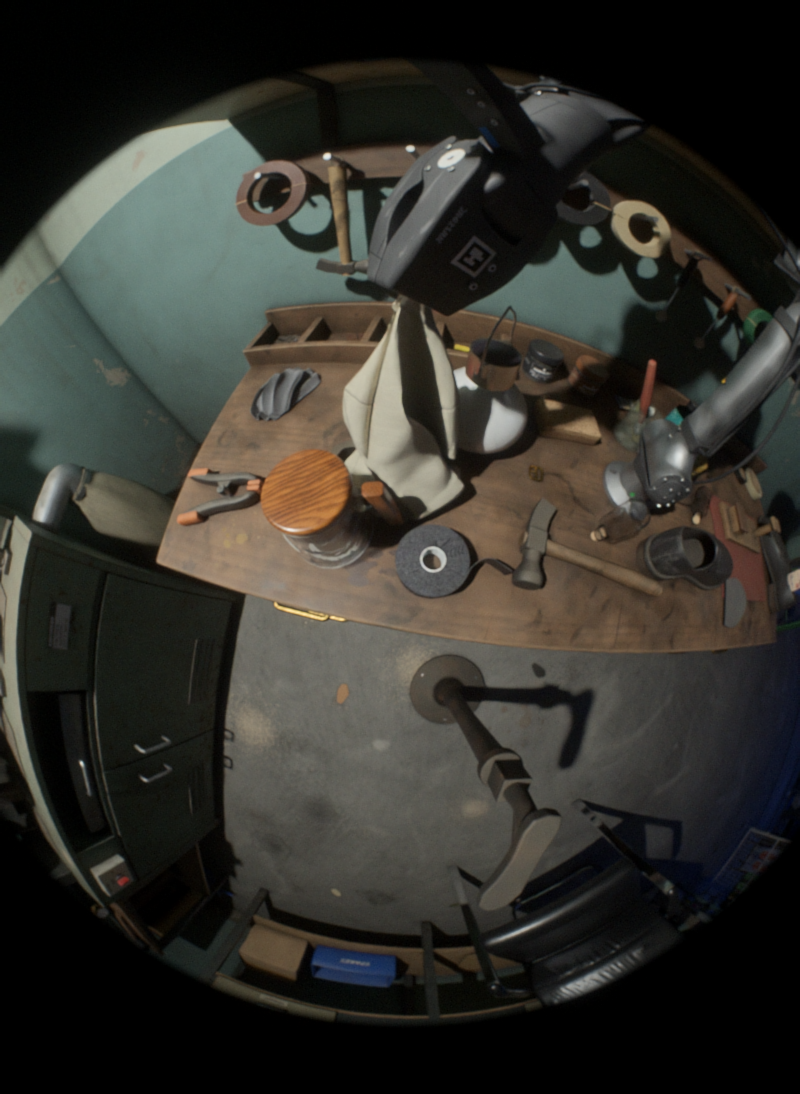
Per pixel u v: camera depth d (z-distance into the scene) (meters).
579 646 0.303
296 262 0.316
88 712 0.238
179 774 0.468
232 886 0.438
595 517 0.355
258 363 0.445
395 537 0.345
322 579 0.329
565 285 0.289
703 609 0.308
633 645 0.299
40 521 0.243
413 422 0.222
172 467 0.895
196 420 0.848
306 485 0.231
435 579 0.304
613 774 0.690
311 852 0.605
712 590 0.317
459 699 0.645
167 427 0.804
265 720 0.794
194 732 0.591
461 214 0.070
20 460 0.208
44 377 0.200
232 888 0.430
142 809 0.265
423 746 0.782
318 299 0.407
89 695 0.255
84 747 0.196
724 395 0.134
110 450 0.560
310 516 0.223
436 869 0.586
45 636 0.177
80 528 0.489
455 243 0.089
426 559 0.337
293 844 0.614
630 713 0.775
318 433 0.393
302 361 0.442
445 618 0.317
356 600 0.322
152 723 0.424
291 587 0.326
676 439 0.229
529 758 0.753
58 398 0.283
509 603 0.321
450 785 0.731
